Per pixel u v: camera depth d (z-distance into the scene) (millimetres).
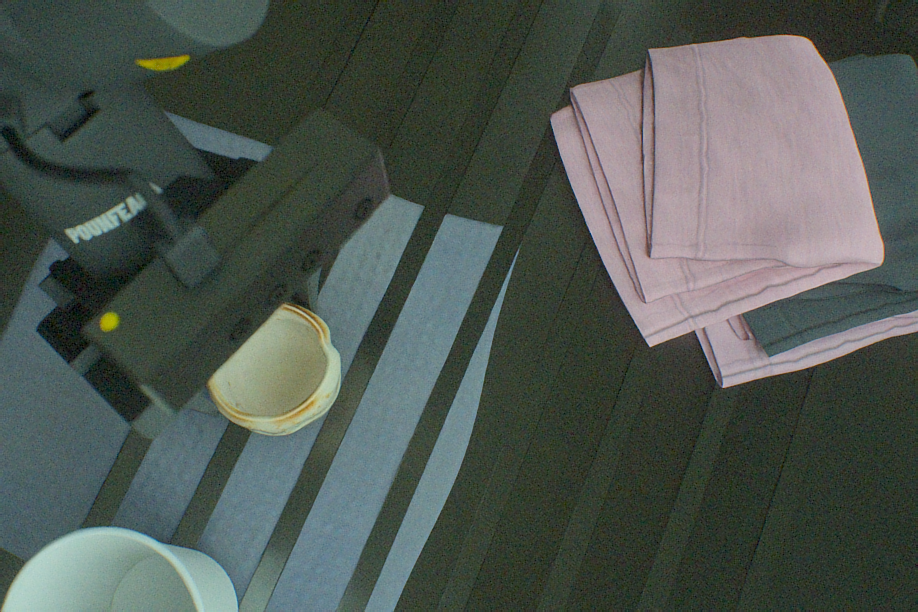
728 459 418
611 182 440
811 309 422
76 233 276
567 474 416
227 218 229
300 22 481
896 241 423
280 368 421
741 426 422
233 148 459
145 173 274
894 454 419
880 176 433
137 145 272
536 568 404
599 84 463
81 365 304
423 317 435
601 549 407
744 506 412
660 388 427
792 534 409
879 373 429
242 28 226
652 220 432
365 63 474
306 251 236
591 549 406
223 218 229
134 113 272
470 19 481
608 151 445
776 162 424
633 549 407
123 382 289
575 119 457
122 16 204
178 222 208
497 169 458
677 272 426
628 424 421
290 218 228
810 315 421
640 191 438
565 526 409
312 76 472
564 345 431
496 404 424
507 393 426
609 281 441
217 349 228
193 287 219
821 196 416
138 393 279
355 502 411
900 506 412
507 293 440
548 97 469
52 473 414
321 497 412
